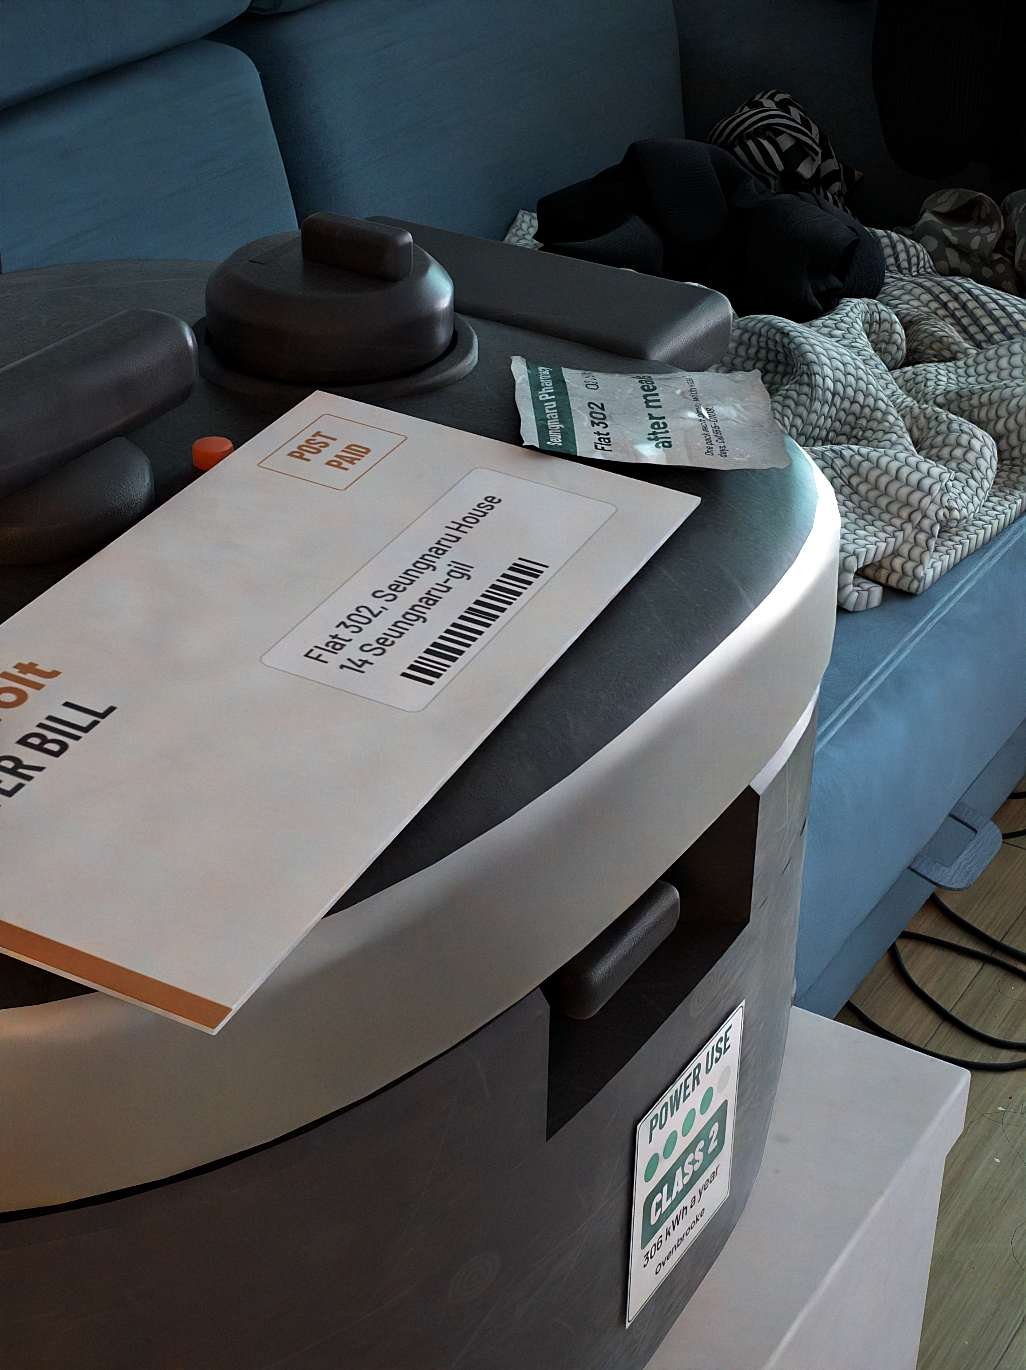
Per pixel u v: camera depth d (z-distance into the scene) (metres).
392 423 0.533
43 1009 0.381
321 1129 0.422
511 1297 0.484
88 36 1.892
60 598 0.459
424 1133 0.438
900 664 1.826
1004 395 2.076
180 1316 0.419
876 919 1.902
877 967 2.182
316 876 0.391
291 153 2.171
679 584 0.494
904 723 1.789
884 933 1.933
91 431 0.492
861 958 1.896
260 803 0.407
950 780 1.901
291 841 0.399
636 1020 0.508
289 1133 0.420
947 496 1.934
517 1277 0.483
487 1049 0.445
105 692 0.433
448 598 0.470
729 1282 0.647
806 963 1.704
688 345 0.617
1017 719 2.037
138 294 0.615
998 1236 1.881
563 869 0.441
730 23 2.730
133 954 0.371
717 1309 0.638
